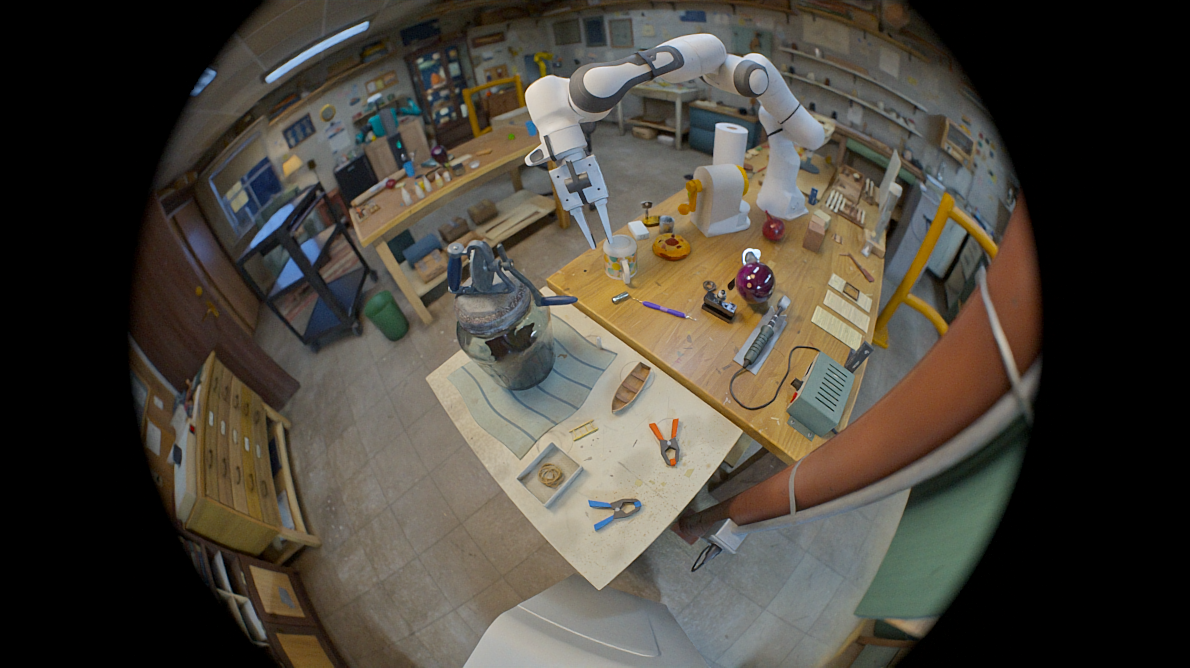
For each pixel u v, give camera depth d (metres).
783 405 0.531
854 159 2.051
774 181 0.850
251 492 0.697
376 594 0.859
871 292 0.668
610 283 0.789
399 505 1.181
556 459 0.549
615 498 0.494
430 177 1.546
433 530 1.108
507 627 0.299
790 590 0.753
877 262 0.742
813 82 1.759
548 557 1.029
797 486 0.299
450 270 0.460
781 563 0.848
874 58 1.075
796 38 1.585
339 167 2.644
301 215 1.357
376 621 0.755
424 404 1.535
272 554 0.766
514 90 3.664
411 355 1.759
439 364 1.693
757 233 0.867
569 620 0.397
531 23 3.328
